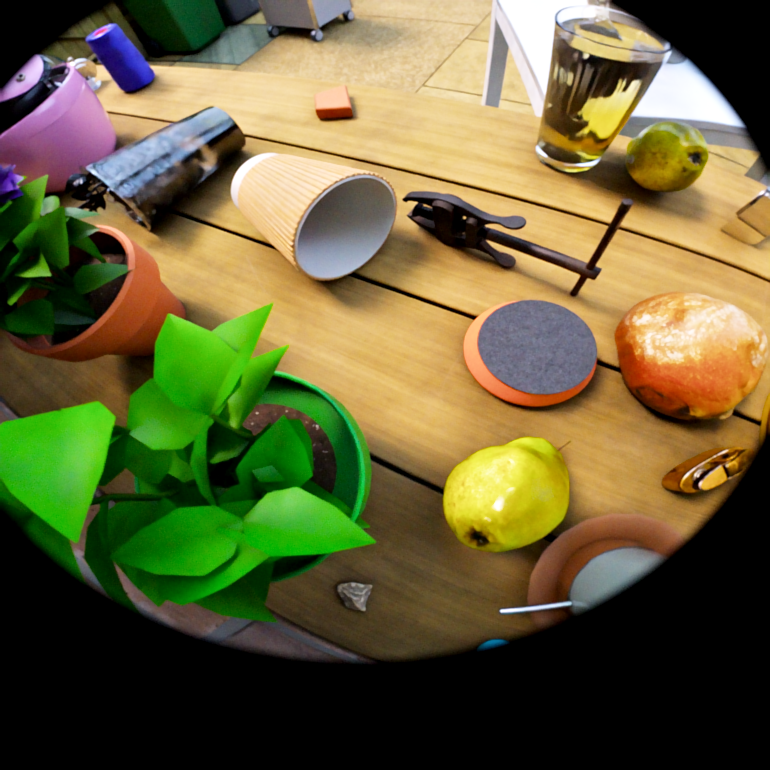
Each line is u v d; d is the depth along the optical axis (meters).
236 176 0.303
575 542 0.203
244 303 0.325
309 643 0.199
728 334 0.192
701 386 0.195
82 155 0.399
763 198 0.231
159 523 0.094
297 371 0.289
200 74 0.525
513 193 0.334
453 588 0.207
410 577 0.214
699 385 0.195
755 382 0.194
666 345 0.210
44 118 0.335
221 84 0.499
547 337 0.243
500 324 0.251
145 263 0.249
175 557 0.092
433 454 0.248
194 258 0.357
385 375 0.277
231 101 0.472
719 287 0.265
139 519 0.124
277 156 0.295
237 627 0.189
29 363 0.333
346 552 0.227
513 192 0.335
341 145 0.397
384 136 0.393
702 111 0.367
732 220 0.269
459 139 0.375
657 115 0.371
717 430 0.221
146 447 0.148
